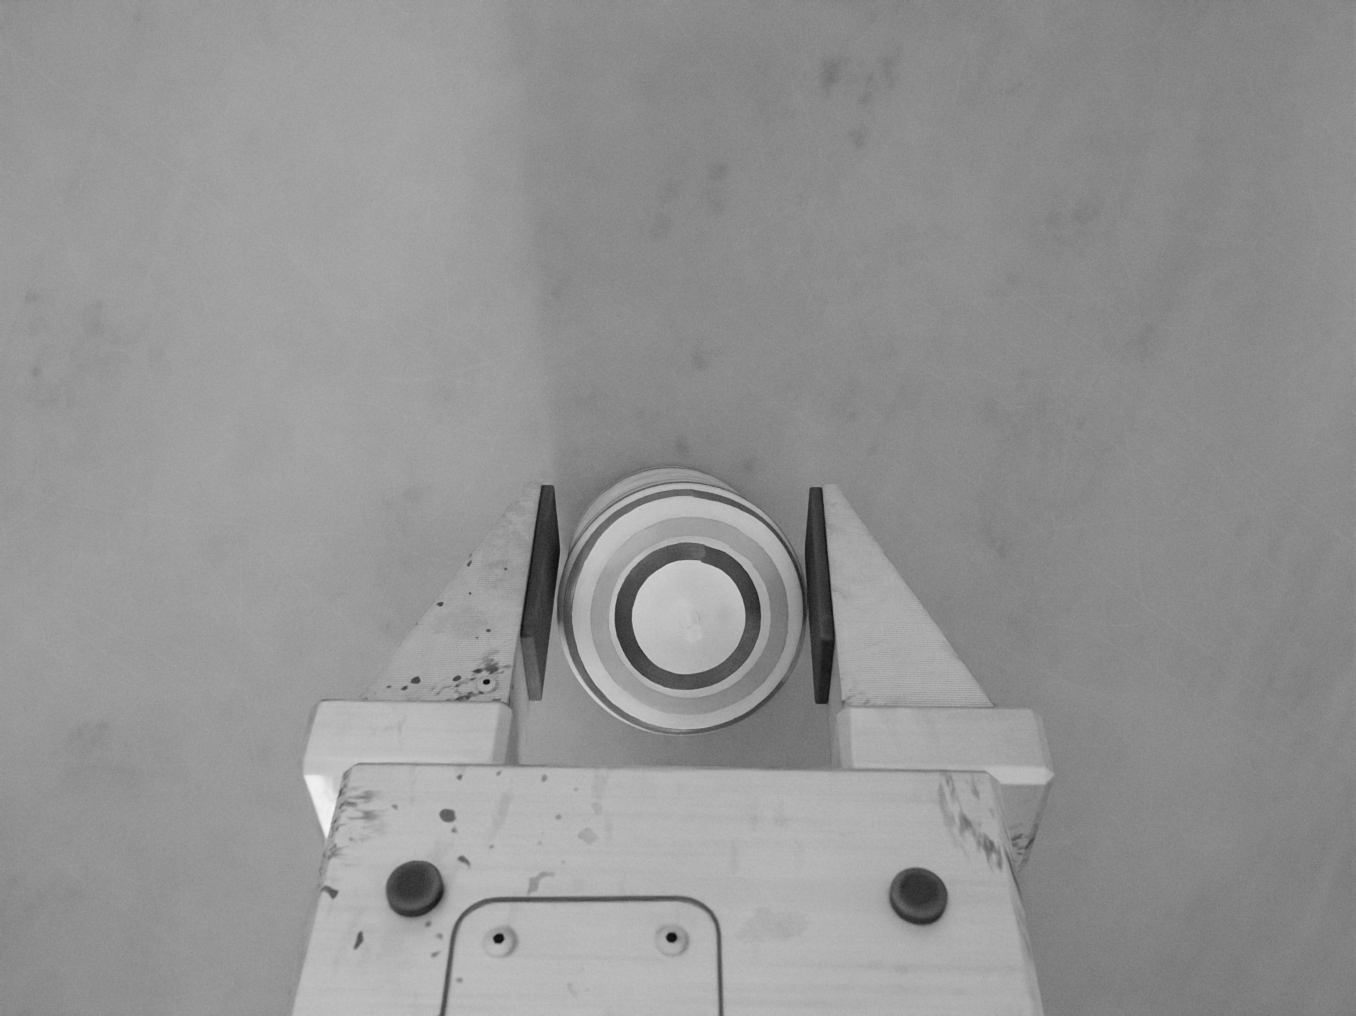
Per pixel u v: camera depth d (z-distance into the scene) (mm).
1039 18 256
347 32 249
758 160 255
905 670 178
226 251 251
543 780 151
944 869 142
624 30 252
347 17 249
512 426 256
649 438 258
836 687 182
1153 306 261
